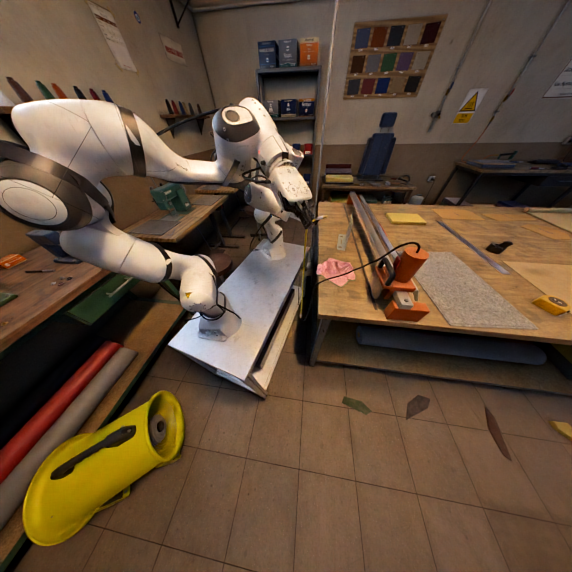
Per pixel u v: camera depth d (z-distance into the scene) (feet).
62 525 2.037
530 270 2.520
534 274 2.455
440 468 2.911
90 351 3.693
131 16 4.591
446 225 3.625
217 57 7.392
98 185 1.144
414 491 2.737
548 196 9.565
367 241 3.228
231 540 2.447
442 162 9.062
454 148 8.580
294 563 2.310
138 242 1.335
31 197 0.794
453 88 7.166
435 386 3.802
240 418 3.456
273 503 2.677
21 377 3.262
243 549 2.394
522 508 2.599
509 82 6.863
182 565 2.315
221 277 5.178
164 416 3.236
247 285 3.262
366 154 8.521
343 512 2.603
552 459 2.962
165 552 2.388
